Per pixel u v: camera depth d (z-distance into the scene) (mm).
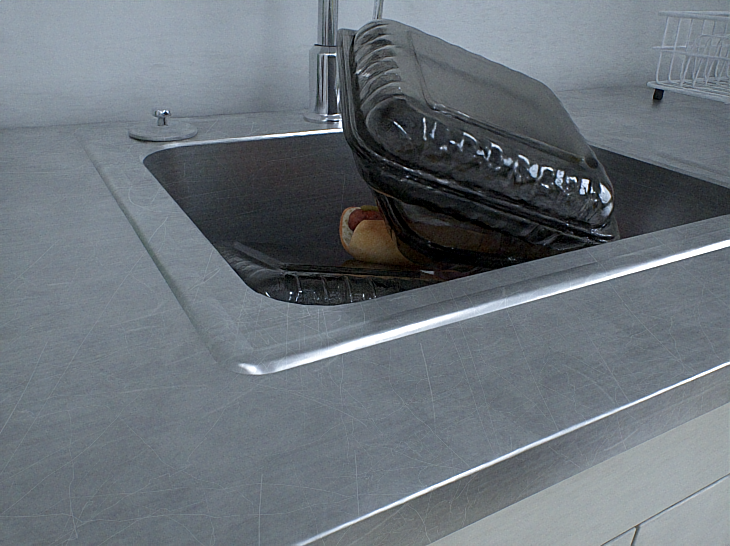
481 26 881
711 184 582
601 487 381
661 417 292
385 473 228
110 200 466
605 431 270
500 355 301
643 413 281
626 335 324
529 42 936
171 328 310
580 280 373
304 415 255
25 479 218
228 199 653
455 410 262
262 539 199
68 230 412
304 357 288
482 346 308
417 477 227
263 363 280
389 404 264
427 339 311
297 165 680
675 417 300
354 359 293
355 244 537
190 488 217
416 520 225
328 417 254
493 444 244
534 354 304
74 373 273
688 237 446
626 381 287
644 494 418
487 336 317
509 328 325
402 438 245
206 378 274
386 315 326
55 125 661
